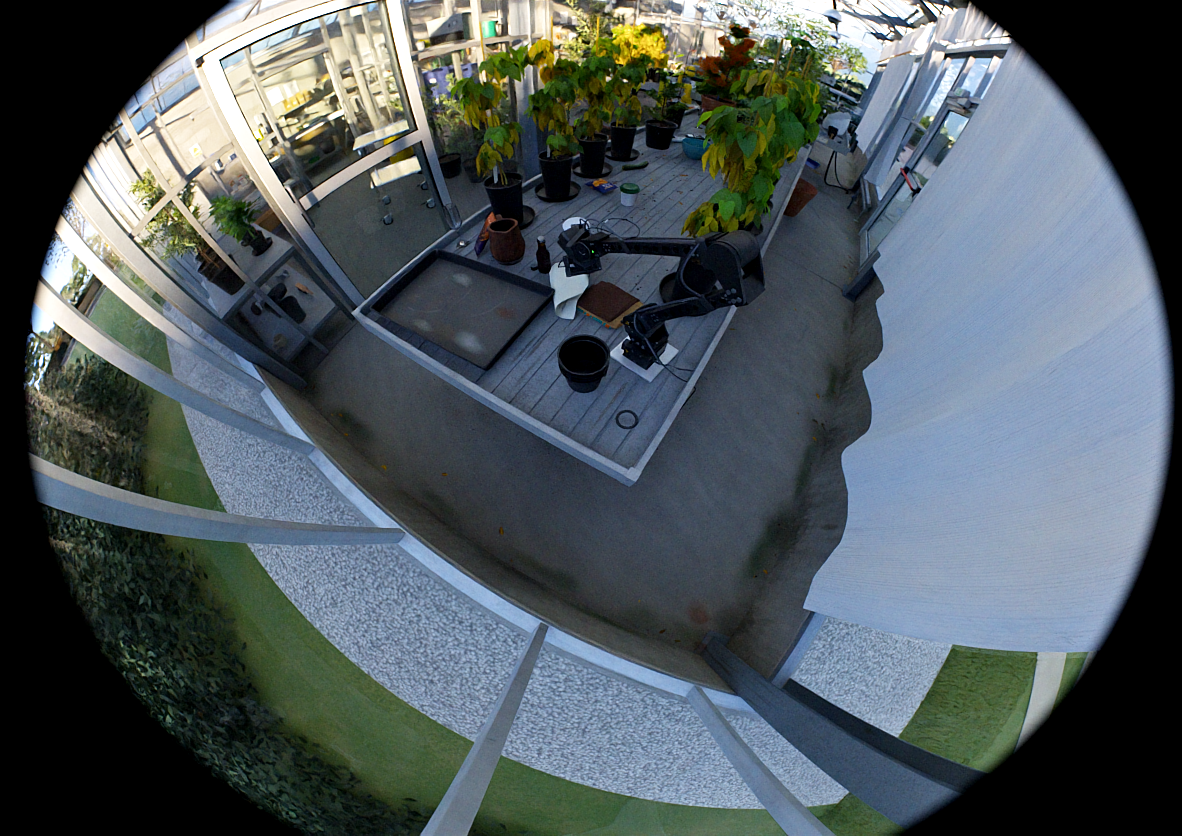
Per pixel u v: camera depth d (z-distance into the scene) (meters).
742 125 0.486
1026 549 0.236
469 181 2.732
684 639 1.268
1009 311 0.495
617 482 1.600
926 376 0.887
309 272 1.436
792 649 0.861
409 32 1.317
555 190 1.341
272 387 1.254
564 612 1.100
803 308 2.146
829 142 2.426
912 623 0.404
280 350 1.602
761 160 0.622
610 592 1.372
